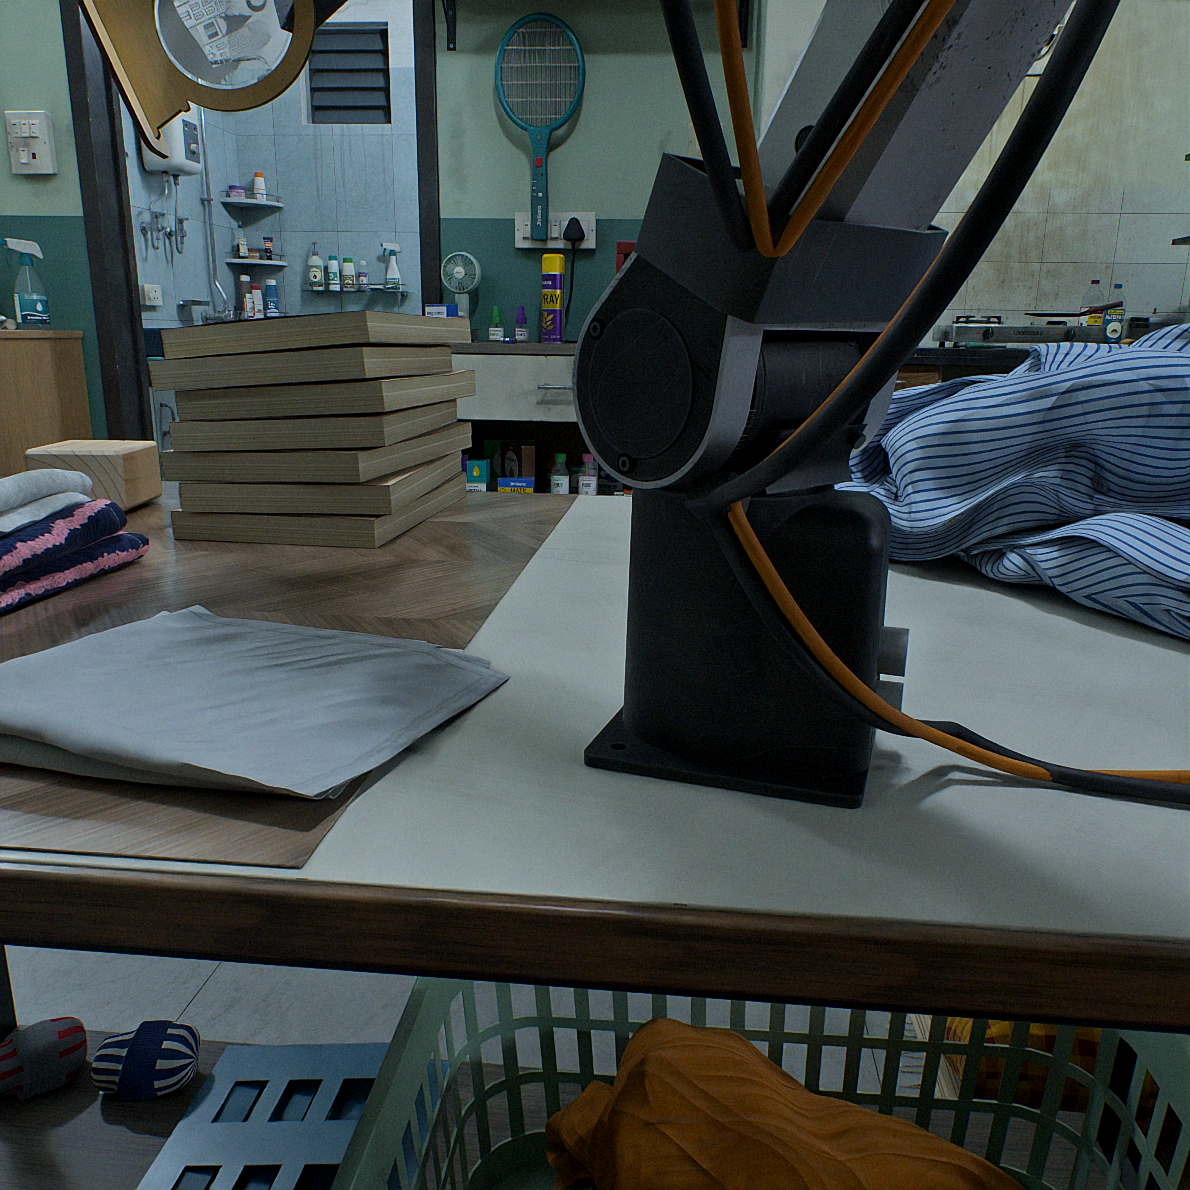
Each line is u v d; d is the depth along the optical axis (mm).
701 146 223
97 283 2578
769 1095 690
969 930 237
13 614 475
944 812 295
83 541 529
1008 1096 825
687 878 257
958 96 249
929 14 208
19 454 2393
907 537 612
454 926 246
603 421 303
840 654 301
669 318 278
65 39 2431
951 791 309
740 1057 726
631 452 296
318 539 633
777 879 257
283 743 310
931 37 232
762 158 269
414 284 4981
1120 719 369
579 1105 719
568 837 277
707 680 312
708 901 247
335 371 603
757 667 310
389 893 248
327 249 4978
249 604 499
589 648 442
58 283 2598
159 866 258
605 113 2365
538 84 2363
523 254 2467
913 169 260
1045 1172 870
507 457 2436
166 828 275
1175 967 230
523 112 2335
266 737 316
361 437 617
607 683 398
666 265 271
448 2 2333
